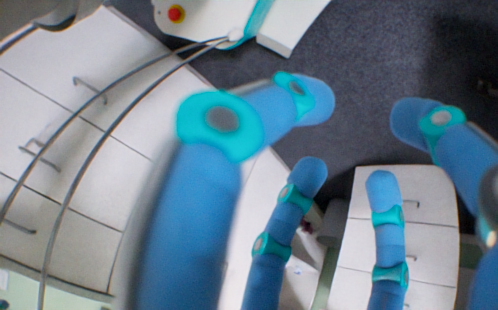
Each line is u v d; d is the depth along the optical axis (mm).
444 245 438
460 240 824
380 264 69
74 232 237
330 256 1411
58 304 352
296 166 78
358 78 355
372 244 601
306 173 75
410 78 273
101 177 273
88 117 188
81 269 258
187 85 376
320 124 599
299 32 203
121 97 238
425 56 182
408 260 504
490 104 163
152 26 179
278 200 83
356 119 514
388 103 395
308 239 1550
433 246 462
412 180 567
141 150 341
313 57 331
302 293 1404
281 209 77
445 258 426
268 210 788
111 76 182
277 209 79
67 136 160
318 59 333
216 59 373
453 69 163
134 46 178
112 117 243
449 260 415
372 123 502
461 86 190
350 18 173
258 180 712
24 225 113
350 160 741
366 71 320
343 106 481
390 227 67
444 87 231
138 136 322
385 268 68
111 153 277
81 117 173
